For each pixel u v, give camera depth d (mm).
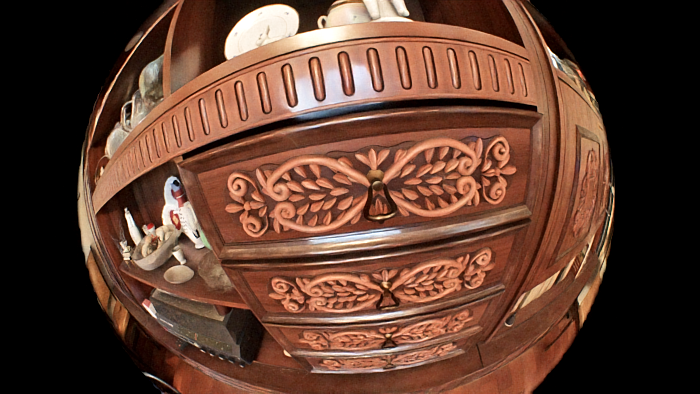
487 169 190
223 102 176
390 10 164
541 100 150
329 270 255
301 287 263
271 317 305
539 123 155
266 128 476
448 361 400
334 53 157
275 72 164
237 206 214
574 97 121
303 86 171
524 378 319
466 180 191
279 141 183
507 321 411
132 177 212
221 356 410
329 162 189
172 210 621
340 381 415
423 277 251
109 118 260
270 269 253
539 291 415
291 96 175
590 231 242
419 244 232
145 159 199
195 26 165
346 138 185
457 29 134
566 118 148
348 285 263
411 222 223
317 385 406
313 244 232
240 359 414
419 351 362
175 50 146
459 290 274
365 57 158
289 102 179
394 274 249
